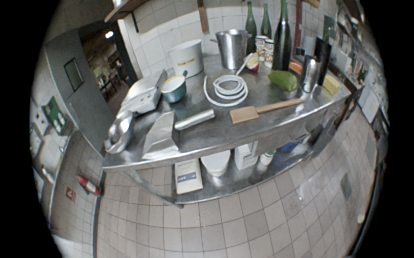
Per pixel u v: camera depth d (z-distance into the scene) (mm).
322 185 618
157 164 269
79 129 684
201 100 373
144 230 746
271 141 313
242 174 815
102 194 979
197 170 838
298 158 745
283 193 774
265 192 839
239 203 843
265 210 741
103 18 965
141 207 909
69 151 487
